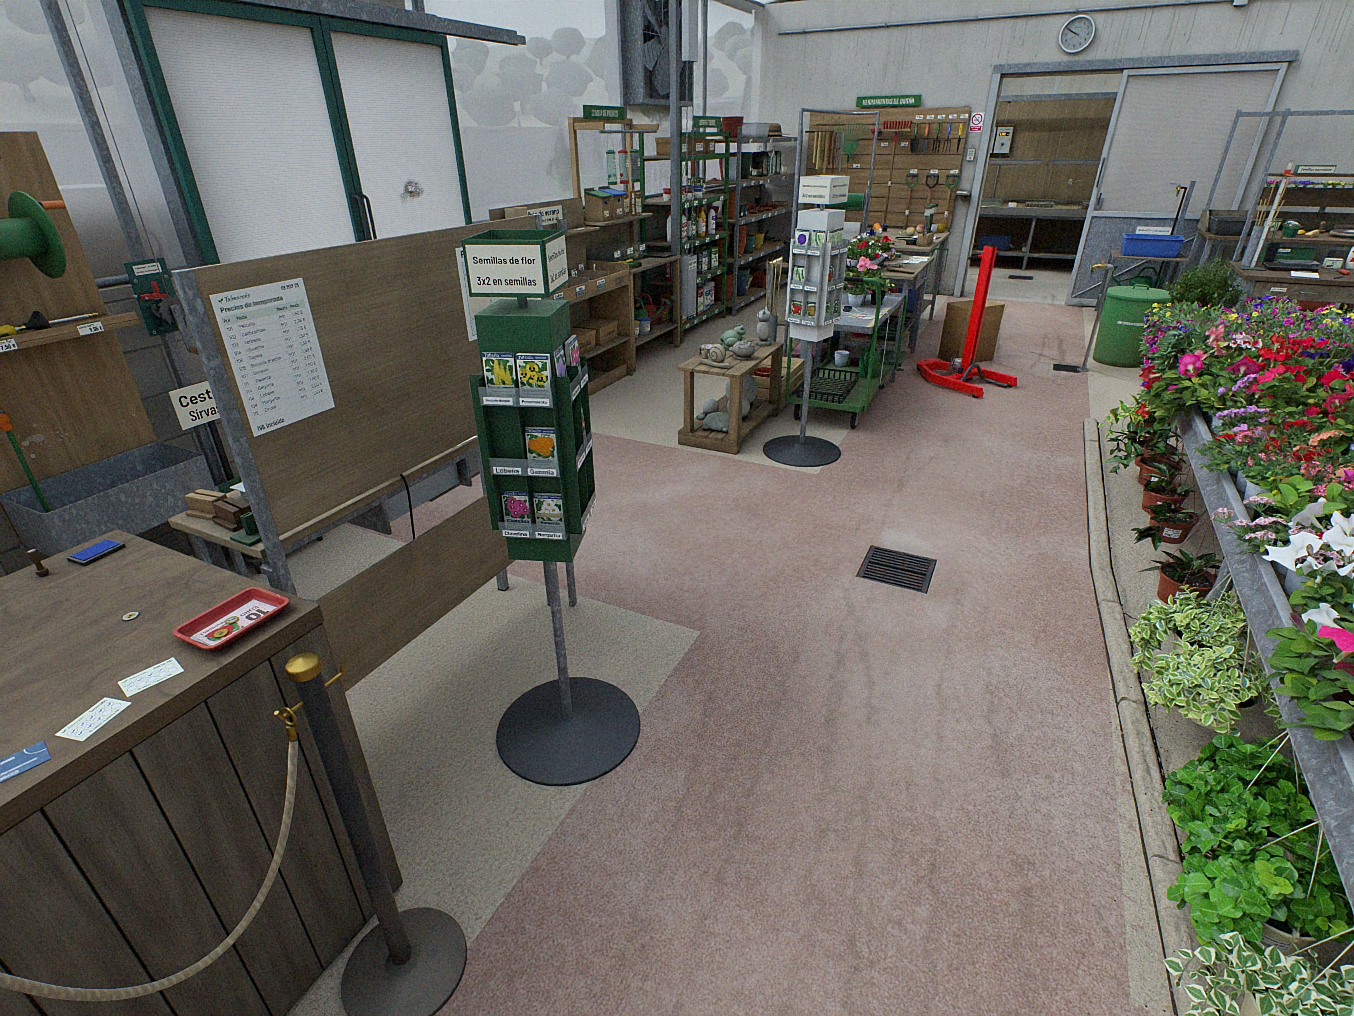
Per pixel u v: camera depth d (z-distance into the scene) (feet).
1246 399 8.832
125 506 8.364
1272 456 7.590
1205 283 12.491
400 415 6.074
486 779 6.934
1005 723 7.515
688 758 7.137
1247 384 8.762
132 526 8.479
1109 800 6.634
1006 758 7.096
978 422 15.284
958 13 23.316
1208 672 6.570
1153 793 6.558
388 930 5.018
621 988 5.219
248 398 4.826
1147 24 21.381
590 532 11.238
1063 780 6.846
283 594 4.649
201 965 3.720
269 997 4.857
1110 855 6.129
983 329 18.819
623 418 15.760
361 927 5.559
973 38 23.421
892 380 17.784
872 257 16.928
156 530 10.241
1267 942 4.811
